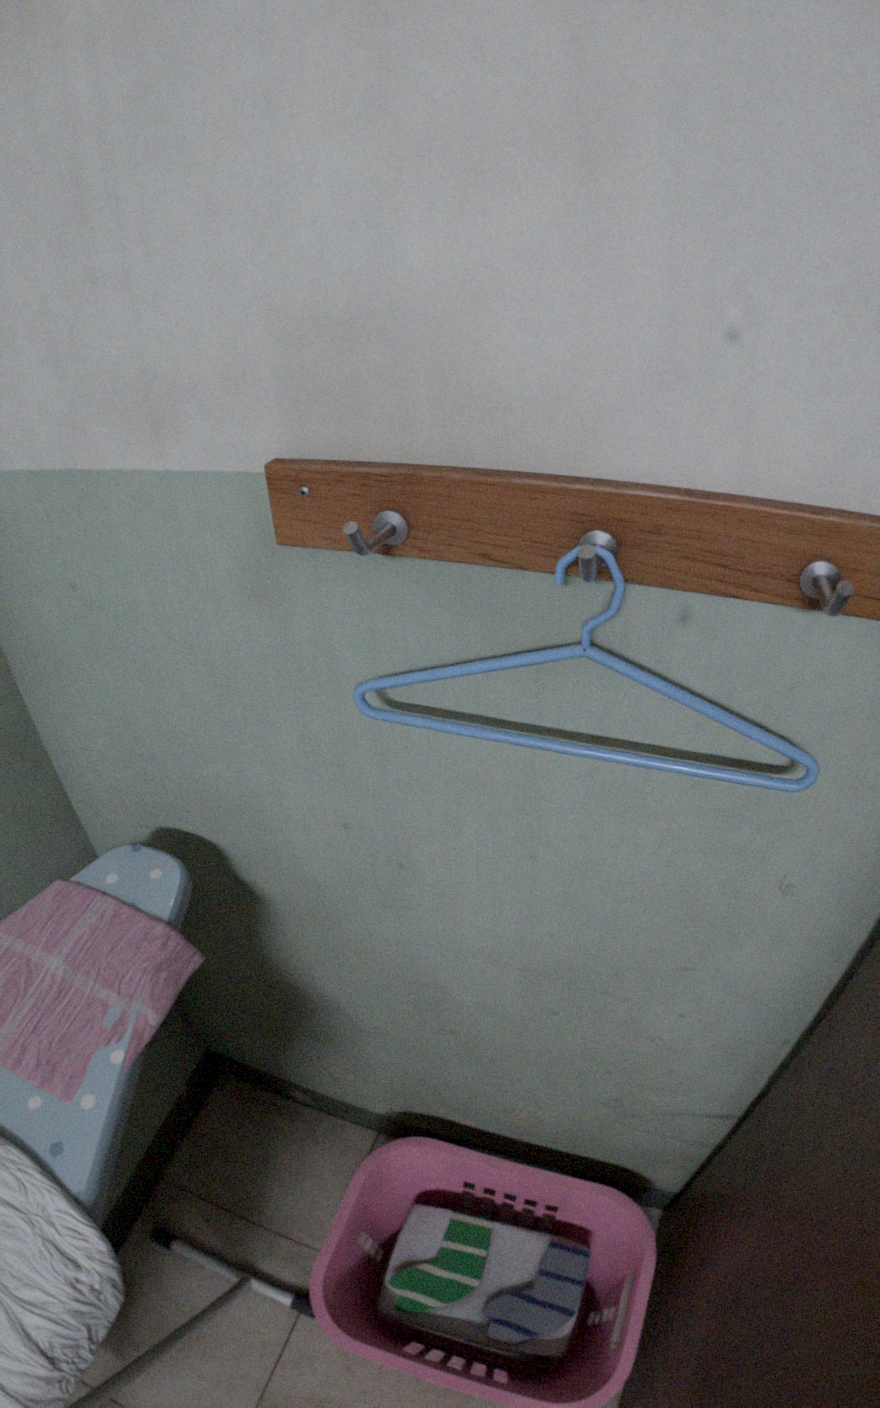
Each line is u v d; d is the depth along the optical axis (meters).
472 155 0.318
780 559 0.369
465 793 0.584
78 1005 0.546
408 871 0.673
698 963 0.609
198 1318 0.798
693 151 0.281
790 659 0.416
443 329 0.379
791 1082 0.602
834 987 0.568
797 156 0.265
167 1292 0.943
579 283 0.340
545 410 0.387
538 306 0.354
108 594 0.602
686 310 0.328
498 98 0.296
